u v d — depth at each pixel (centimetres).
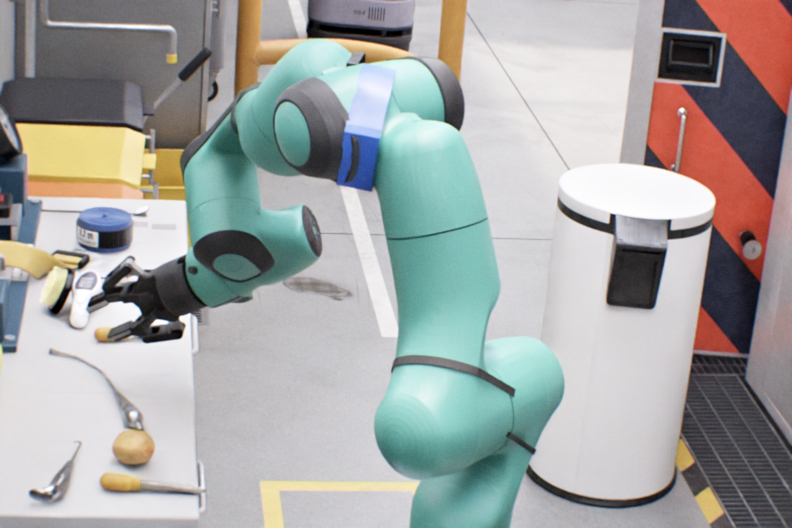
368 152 181.8
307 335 467.9
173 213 305.7
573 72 735.1
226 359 450.1
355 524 378.6
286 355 455.3
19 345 251.4
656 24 440.0
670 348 383.3
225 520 375.6
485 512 187.9
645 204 373.5
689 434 431.3
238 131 207.5
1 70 437.6
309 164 183.6
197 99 491.8
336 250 526.2
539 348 191.7
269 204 558.3
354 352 460.3
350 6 714.8
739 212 458.7
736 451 424.7
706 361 477.4
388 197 181.7
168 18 482.2
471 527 187.3
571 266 380.7
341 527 377.0
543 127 658.8
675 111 449.0
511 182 597.0
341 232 540.4
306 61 193.1
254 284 229.0
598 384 384.2
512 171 607.9
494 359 186.4
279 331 468.8
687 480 408.8
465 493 189.0
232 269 221.6
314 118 181.5
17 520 208.3
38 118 394.7
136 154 380.0
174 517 211.0
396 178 180.5
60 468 219.3
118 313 264.7
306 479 395.3
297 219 224.0
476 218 181.5
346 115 182.0
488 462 189.7
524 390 186.1
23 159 296.0
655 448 392.2
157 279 232.7
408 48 729.8
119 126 397.8
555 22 814.5
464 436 178.7
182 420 234.2
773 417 442.6
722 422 440.9
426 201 179.5
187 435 230.4
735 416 443.2
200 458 400.3
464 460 180.4
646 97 446.9
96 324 260.4
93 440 226.9
